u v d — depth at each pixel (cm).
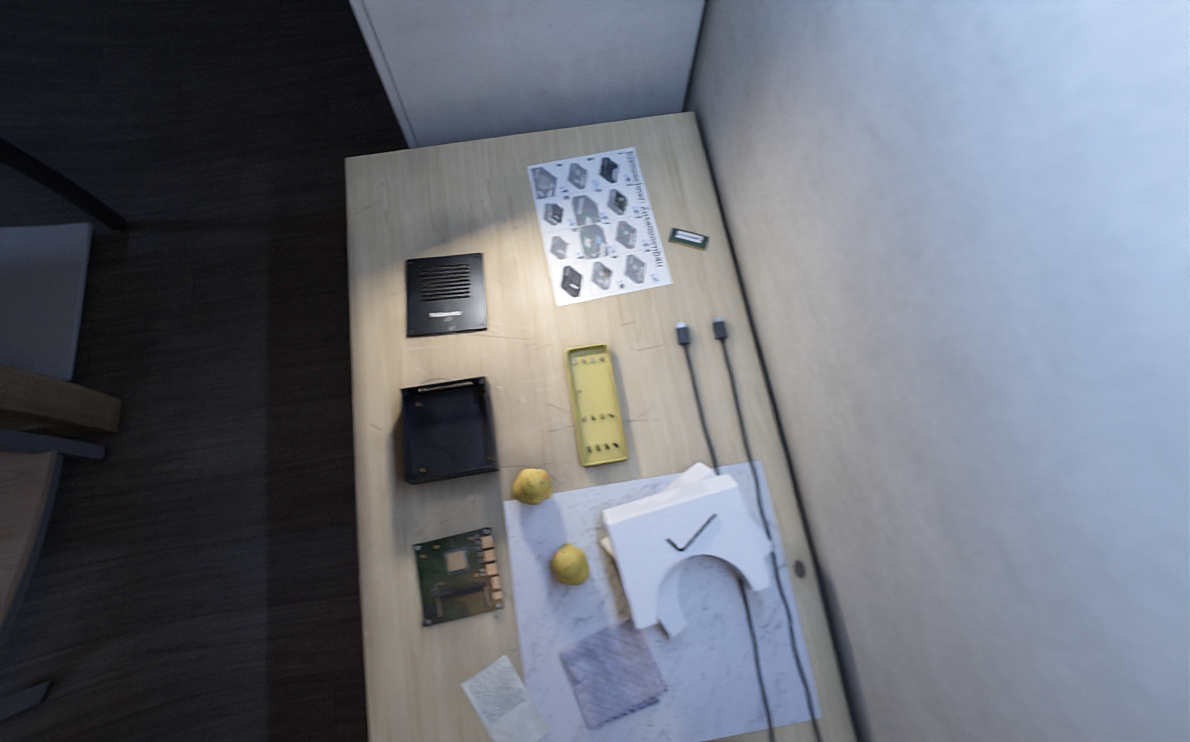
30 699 161.2
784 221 89.9
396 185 118.8
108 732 160.9
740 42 96.0
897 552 70.9
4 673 166.4
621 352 107.2
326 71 232.1
